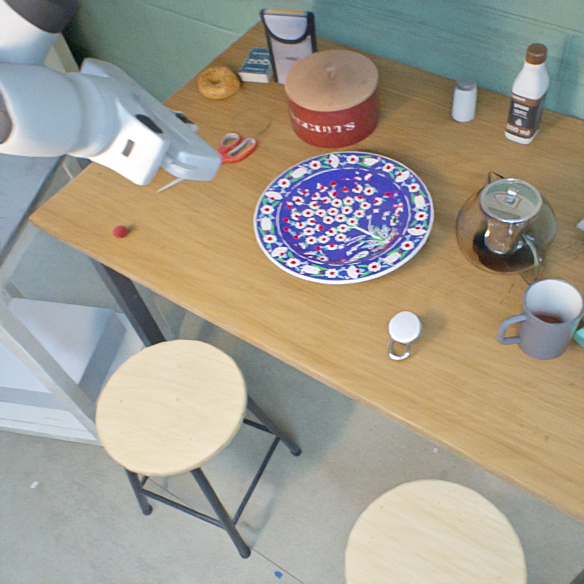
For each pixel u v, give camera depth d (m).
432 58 1.308
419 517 1.132
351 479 1.650
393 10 1.275
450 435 0.886
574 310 0.906
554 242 1.054
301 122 1.192
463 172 1.156
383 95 1.290
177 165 0.753
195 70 1.776
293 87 1.172
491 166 1.159
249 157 1.221
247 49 1.410
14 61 0.640
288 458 1.694
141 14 1.724
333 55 1.215
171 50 1.769
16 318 1.200
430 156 1.185
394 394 0.926
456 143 1.199
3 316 1.165
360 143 1.219
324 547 1.562
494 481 1.619
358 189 1.131
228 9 1.528
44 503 1.678
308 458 1.690
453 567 1.083
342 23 1.370
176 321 1.963
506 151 1.177
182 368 1.337
